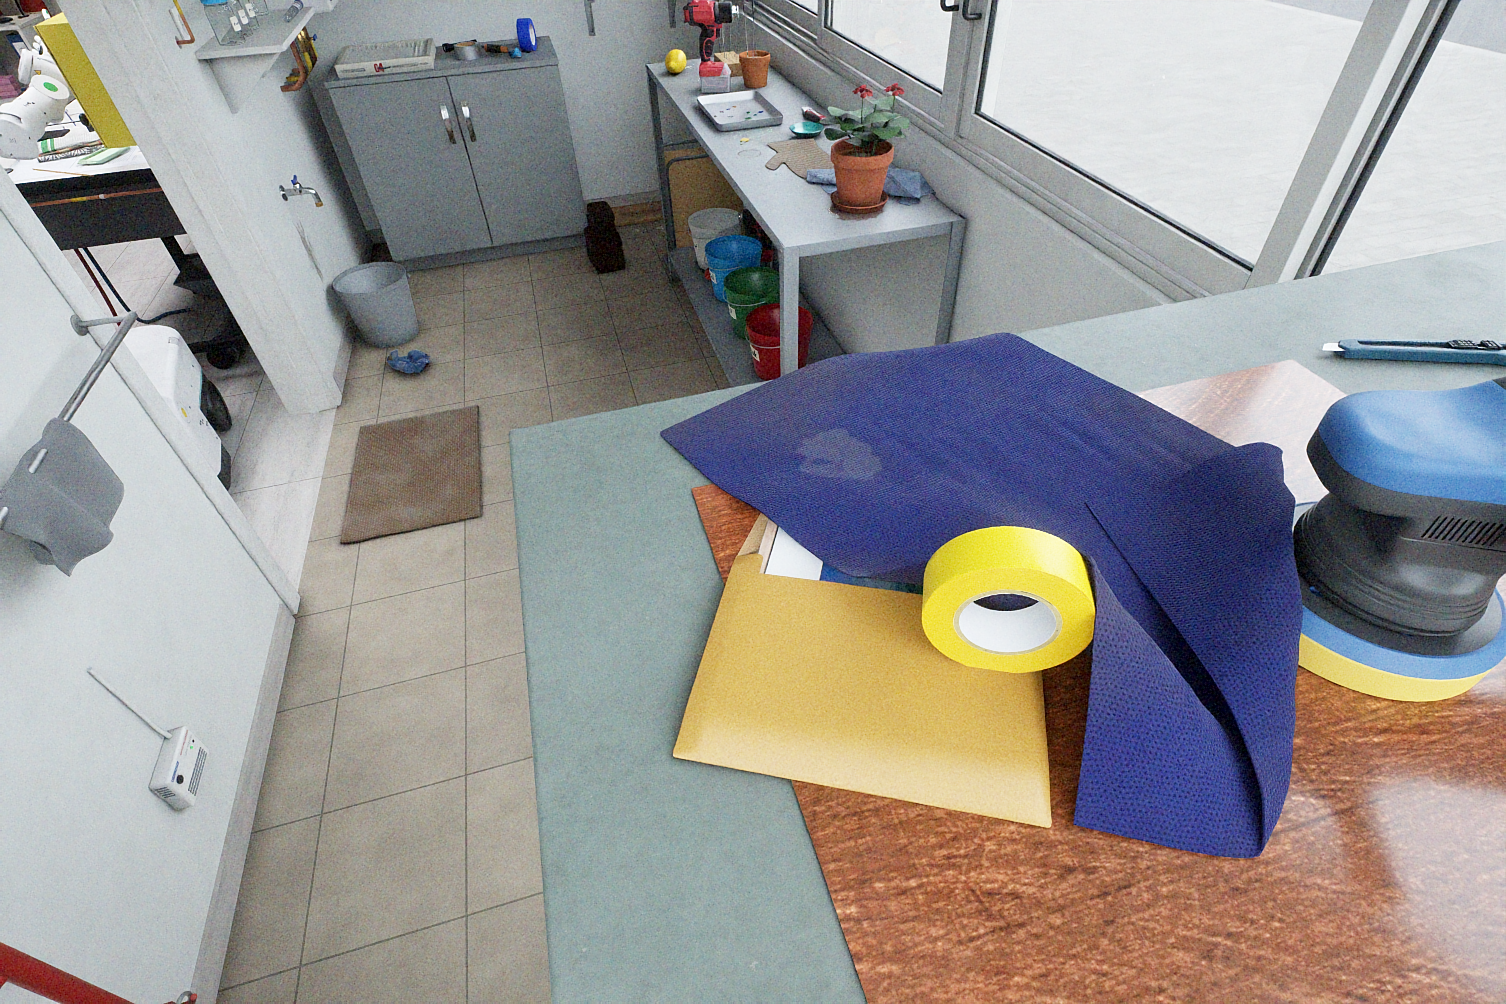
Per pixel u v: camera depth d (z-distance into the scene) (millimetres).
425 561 2140
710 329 2769
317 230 2952
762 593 347
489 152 3240
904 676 312
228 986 1369
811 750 293
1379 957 242
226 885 1457
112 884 1187
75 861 1126
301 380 2605
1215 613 319
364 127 3052
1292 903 255
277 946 1416
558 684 330
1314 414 452
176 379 2225
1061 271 1416
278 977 1378
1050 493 406
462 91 3066
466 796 1621
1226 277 1105
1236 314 543
